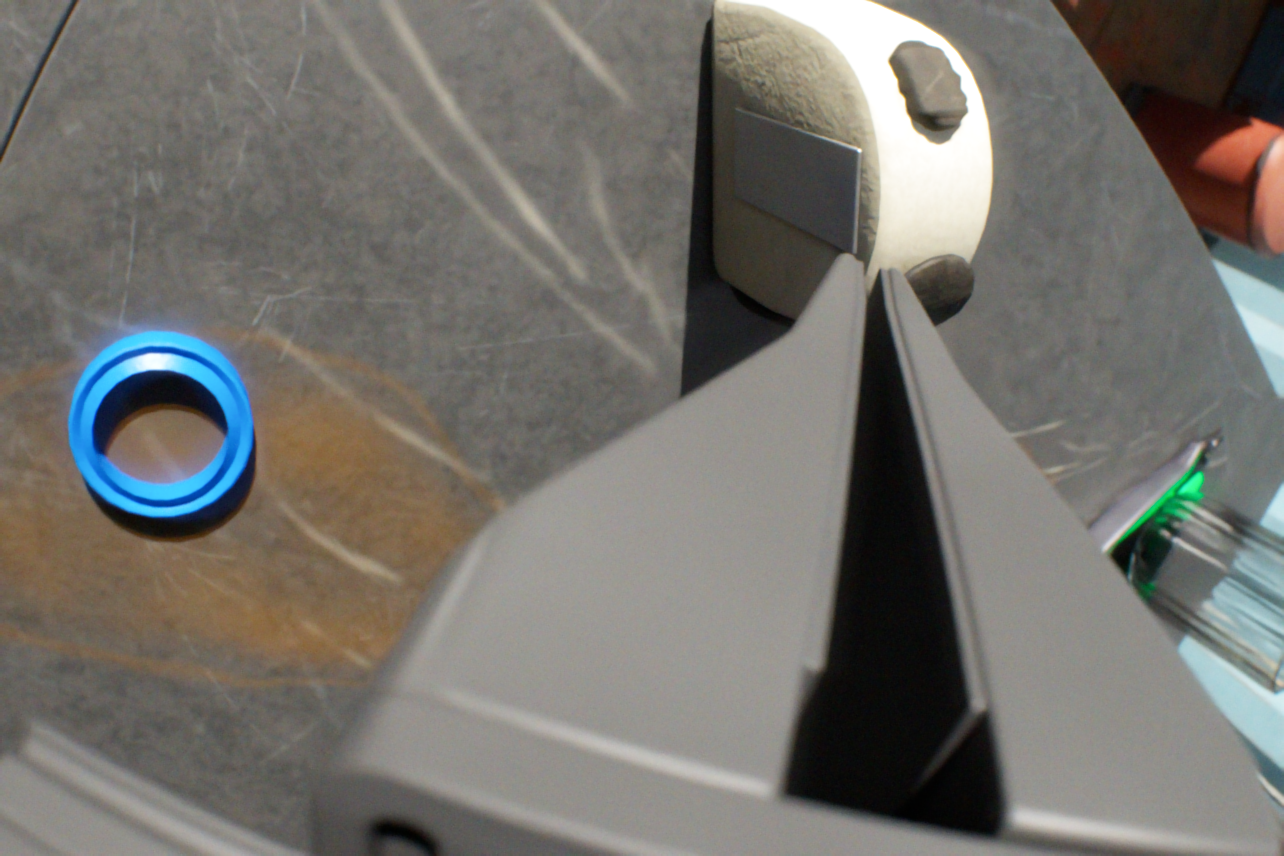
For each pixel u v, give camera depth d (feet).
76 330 0.585
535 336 0.754
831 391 0.243
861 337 0.284
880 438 0.276
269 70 0.571
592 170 0.710
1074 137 0.920
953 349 0.975
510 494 0.812
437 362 0.726
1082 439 1.176
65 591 0.662
